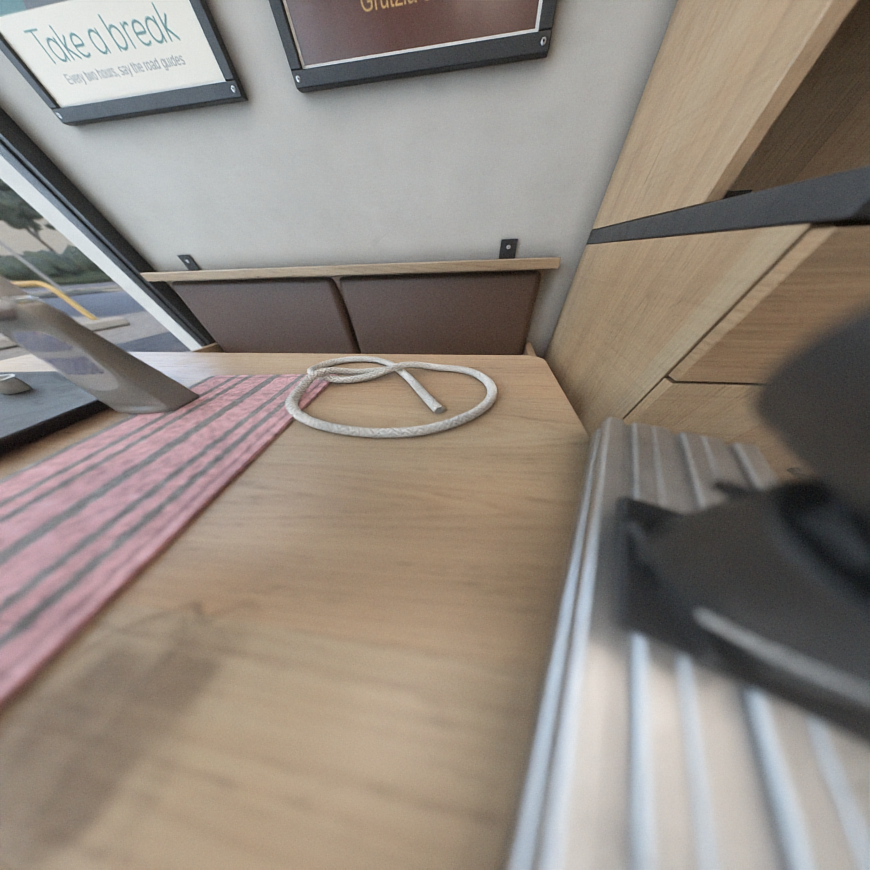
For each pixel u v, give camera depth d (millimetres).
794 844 52
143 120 464
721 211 221
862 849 51
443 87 392
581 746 62
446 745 78
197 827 68
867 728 60
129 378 224
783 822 54
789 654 54
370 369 322
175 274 651
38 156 515
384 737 80
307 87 399
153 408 249
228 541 138
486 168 460
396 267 568
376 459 191
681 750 61
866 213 140
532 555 126
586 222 507
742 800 56
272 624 106
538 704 83
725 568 62
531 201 491
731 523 64
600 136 413
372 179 493
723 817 54
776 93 189
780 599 52
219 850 65
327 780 74
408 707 85
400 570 123
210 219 587
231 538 140
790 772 58
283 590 117
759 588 55
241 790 73
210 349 837
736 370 236
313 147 466
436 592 114
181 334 913
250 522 148
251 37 376
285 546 135
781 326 197
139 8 362
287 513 153
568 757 61
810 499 59
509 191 483
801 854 51
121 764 77
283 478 177
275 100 424
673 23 316
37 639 102
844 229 147
